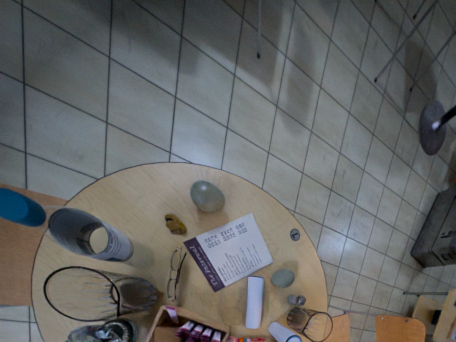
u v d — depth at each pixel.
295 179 1.102
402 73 1.212
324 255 1.310
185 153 0.871
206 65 0.826
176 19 0.757
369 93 1.156
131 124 0.778
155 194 0.324
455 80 1.397
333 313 1.473
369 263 1.497
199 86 0.834
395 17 1.107
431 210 1.615
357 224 1.358
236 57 0.861
